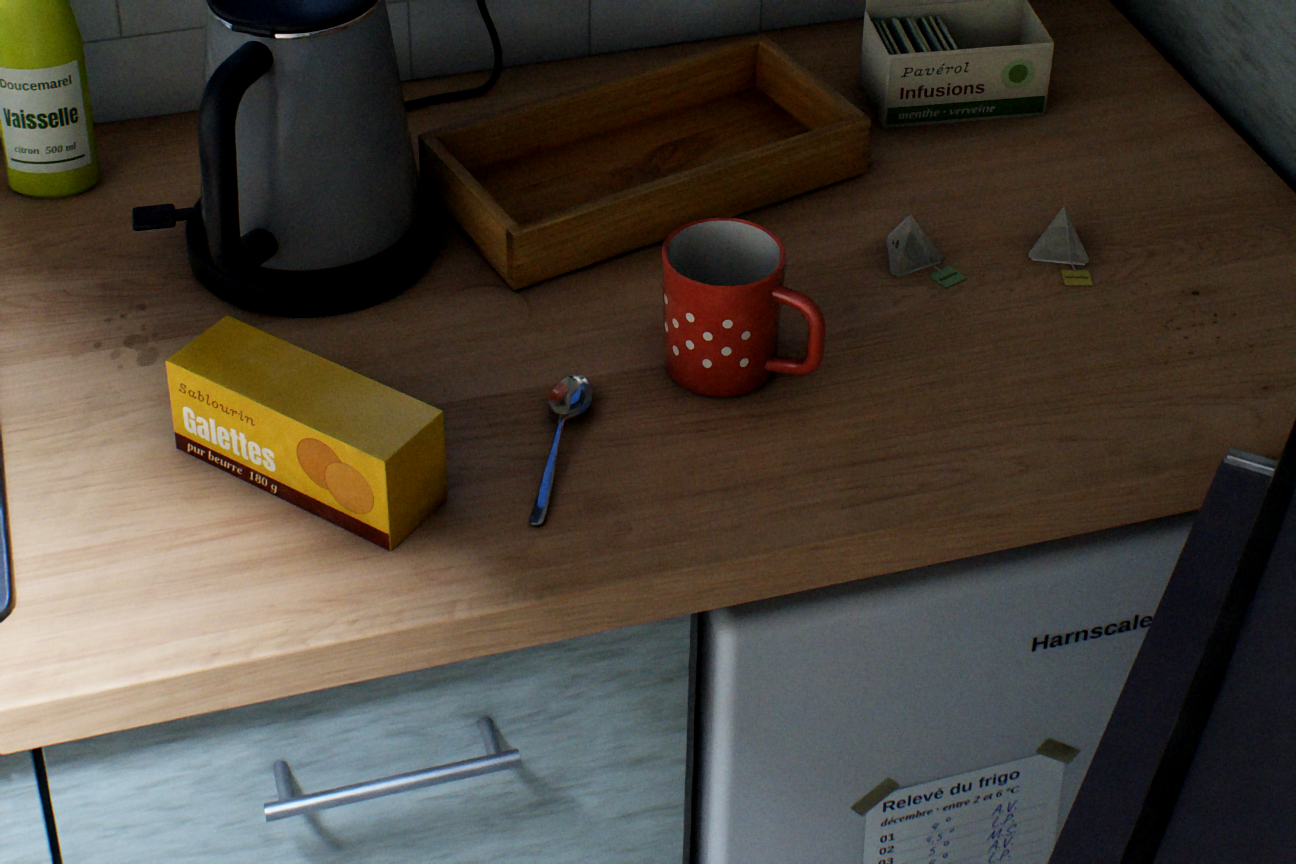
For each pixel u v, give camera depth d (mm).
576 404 1497
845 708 1483
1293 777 1053
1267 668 1112
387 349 1548
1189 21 1881
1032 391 1518
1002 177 1739
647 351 1550
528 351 1548
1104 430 1485
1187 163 1759
